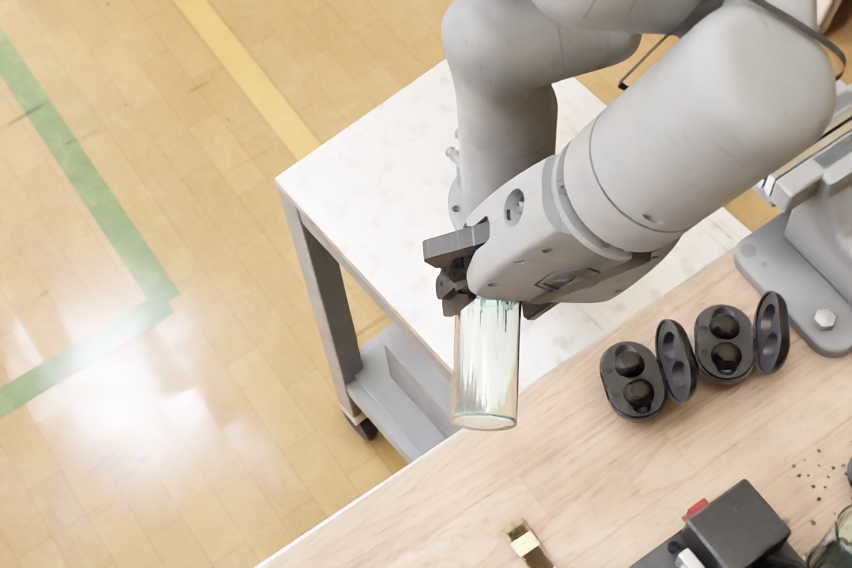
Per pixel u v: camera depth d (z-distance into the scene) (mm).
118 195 2207
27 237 2179
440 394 1634
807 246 1047
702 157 563
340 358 1701
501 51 1050
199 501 1928
